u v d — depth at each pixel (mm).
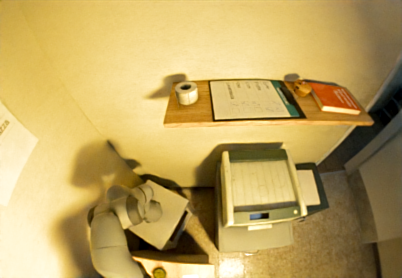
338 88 487
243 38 450
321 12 322
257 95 505
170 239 1372
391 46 301
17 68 329
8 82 302
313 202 918
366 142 1760
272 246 712
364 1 229
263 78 572
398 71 1267
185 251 1290
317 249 1096
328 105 426
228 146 979
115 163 1071
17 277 212
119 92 648
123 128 860
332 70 487
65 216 553
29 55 369
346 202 1313
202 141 942
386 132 924
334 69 481
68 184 611
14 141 344
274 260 1132
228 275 1109
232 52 495
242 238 768
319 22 351
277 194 712
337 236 1114
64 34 398
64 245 497
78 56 484
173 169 1285
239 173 810
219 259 1216
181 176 1405
